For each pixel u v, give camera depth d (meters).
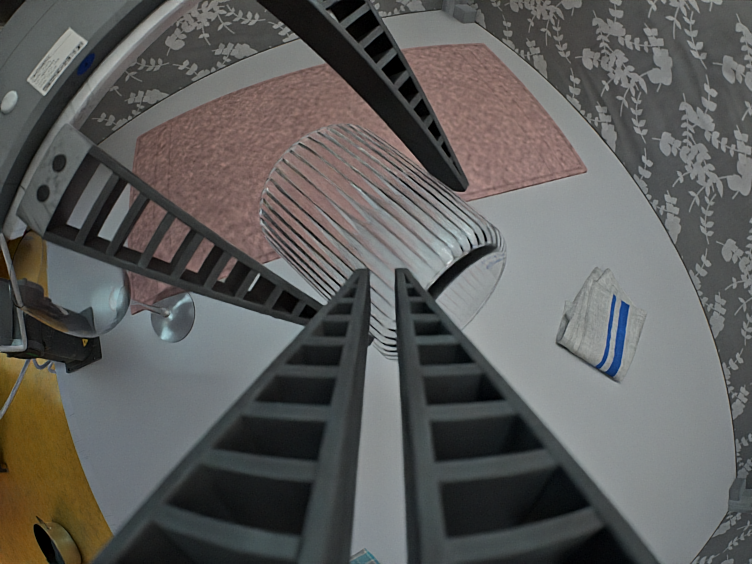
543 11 0.375
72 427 0.299
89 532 0.851
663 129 0.309
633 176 0.415
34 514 0.781
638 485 0.279
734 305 0.276
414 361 0.050
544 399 0.323
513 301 0.357
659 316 0.350
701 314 0.349
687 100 0.237
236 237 0.375
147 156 0.421
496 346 0.342
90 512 0.899
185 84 0.471
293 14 0.080
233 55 0.474
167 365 0.332
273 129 0.426
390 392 0.329
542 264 0.371
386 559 0.270
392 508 0.291
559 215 0.392
